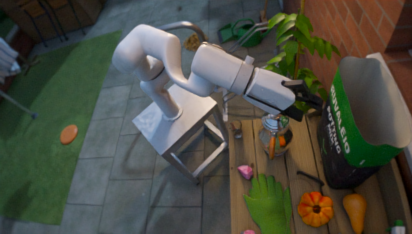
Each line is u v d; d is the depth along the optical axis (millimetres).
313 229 654
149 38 627
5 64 1687
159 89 1068
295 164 772
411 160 490
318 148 778
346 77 585
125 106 2366
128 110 2323
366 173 533
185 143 1934
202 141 1899
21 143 2554
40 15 3380
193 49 2542
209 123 1810
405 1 476
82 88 2747
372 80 550
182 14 2992
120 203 1801
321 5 1144
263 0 2694
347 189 683
